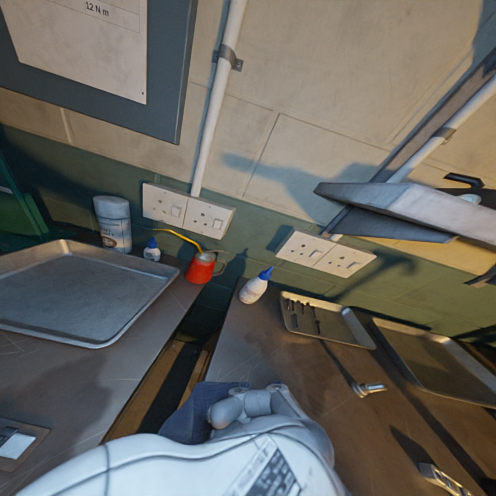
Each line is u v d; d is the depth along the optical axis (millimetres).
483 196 181
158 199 346
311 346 356
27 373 199
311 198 335
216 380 249
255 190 342
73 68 239
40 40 225
